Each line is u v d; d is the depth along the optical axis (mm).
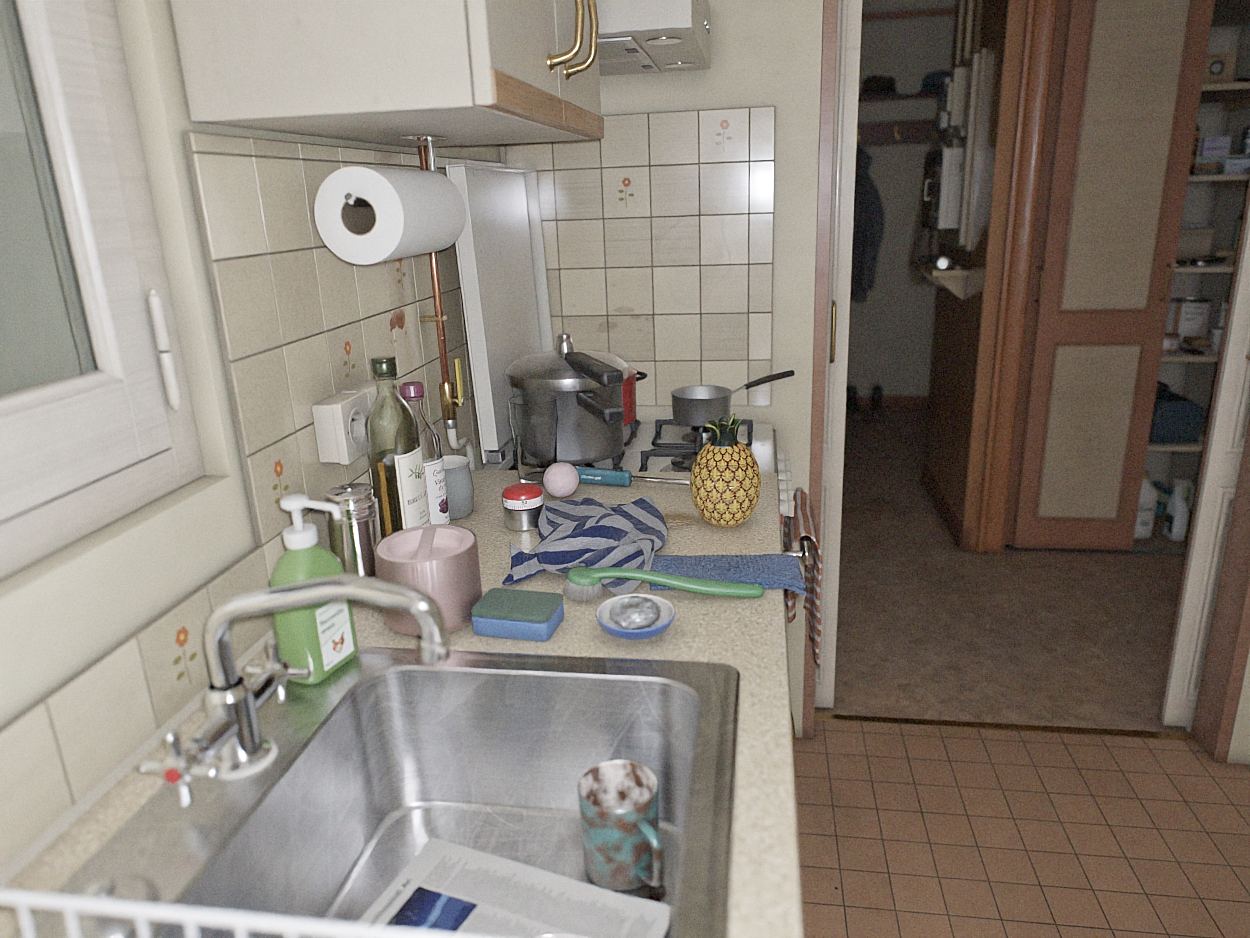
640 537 1243
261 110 871
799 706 2250
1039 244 3059
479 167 1554
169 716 850
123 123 838
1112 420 3172
